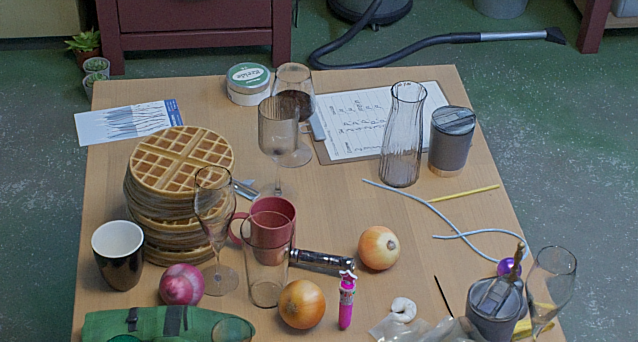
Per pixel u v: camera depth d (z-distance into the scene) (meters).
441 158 1.790
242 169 1.819
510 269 1.524
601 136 3.147
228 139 1.885
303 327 1.502
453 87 2.044
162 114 1.936
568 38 3.591
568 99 3.297
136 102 1.966
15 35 3.282
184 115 1.939
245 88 1.934
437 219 1.733
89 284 1.586
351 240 1.685
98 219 1.703
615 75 3.417
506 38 3.540
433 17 3.670
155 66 3.360
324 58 3.434
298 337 1.517
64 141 3.033
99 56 3.300
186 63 3.381
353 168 1.832
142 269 1.570
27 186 2.868
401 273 1.629
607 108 3.266
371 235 1.601
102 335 1.406
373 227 1.617
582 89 3.345
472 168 1.844
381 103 1.986
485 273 1.636
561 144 3.108
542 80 3.378
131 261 1.521
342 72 2.072
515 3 3.624
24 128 3.075
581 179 2.980
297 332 1.524
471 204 1.767
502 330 1.428
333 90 2.021
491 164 1.855
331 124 1.926
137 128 1.899
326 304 1.571
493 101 3.273
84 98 3.206
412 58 3.454
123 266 1.519
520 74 3.401
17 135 3.047
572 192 2.932
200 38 3.257
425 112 1.967
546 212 2.860
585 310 2.572
